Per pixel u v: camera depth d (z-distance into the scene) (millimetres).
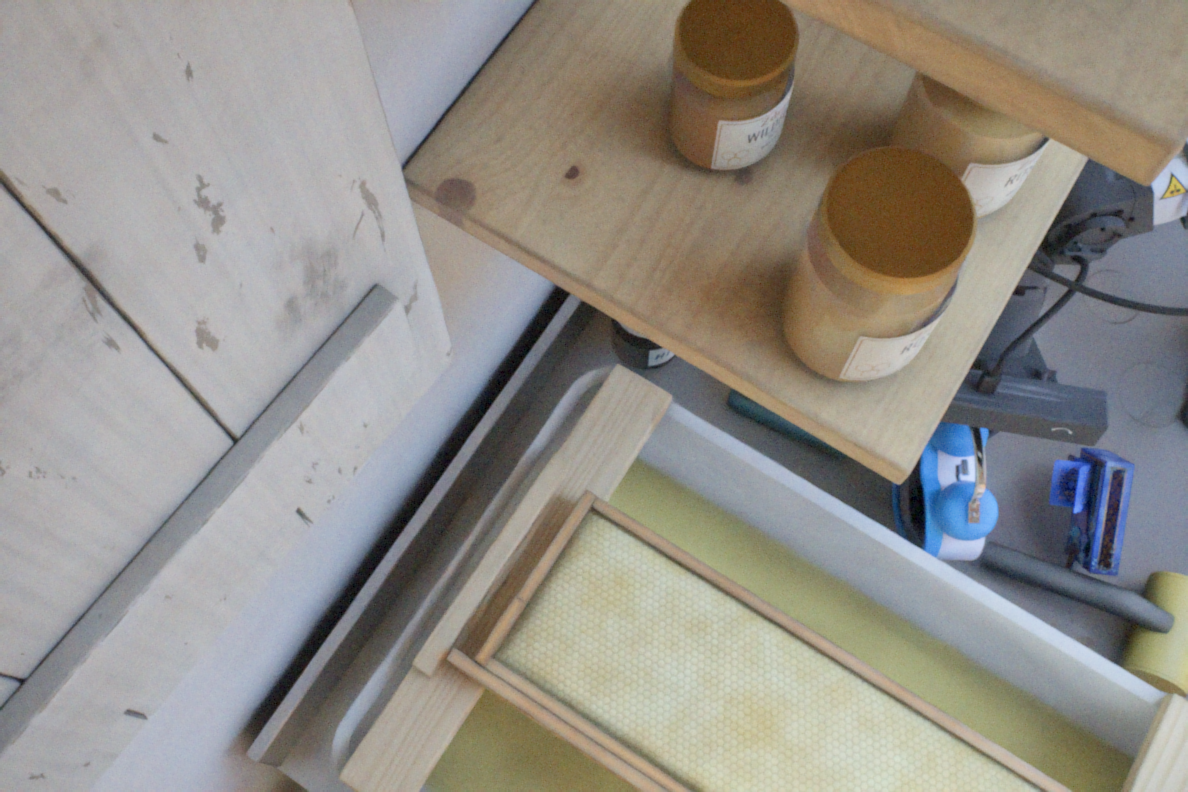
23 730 446
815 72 684
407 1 578
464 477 1005
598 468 926
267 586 824
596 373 974
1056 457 1062
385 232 491
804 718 830
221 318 421
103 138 317
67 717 469
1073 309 1113
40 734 458
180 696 788
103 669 472
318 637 989
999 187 605
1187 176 725
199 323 411
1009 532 1038
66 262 334
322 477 549
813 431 623
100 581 458
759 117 608
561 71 685
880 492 1051
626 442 934
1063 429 787
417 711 862
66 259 334
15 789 468
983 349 854
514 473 944
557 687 842
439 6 608
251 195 392
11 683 447
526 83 682
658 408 943
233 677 859
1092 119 328
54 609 441
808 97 678
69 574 435
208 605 524
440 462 1037
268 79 364
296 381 494
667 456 1024
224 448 481
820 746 823
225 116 356
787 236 647
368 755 851
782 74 588
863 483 1054
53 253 327
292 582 864
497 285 922
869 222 518
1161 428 1071
